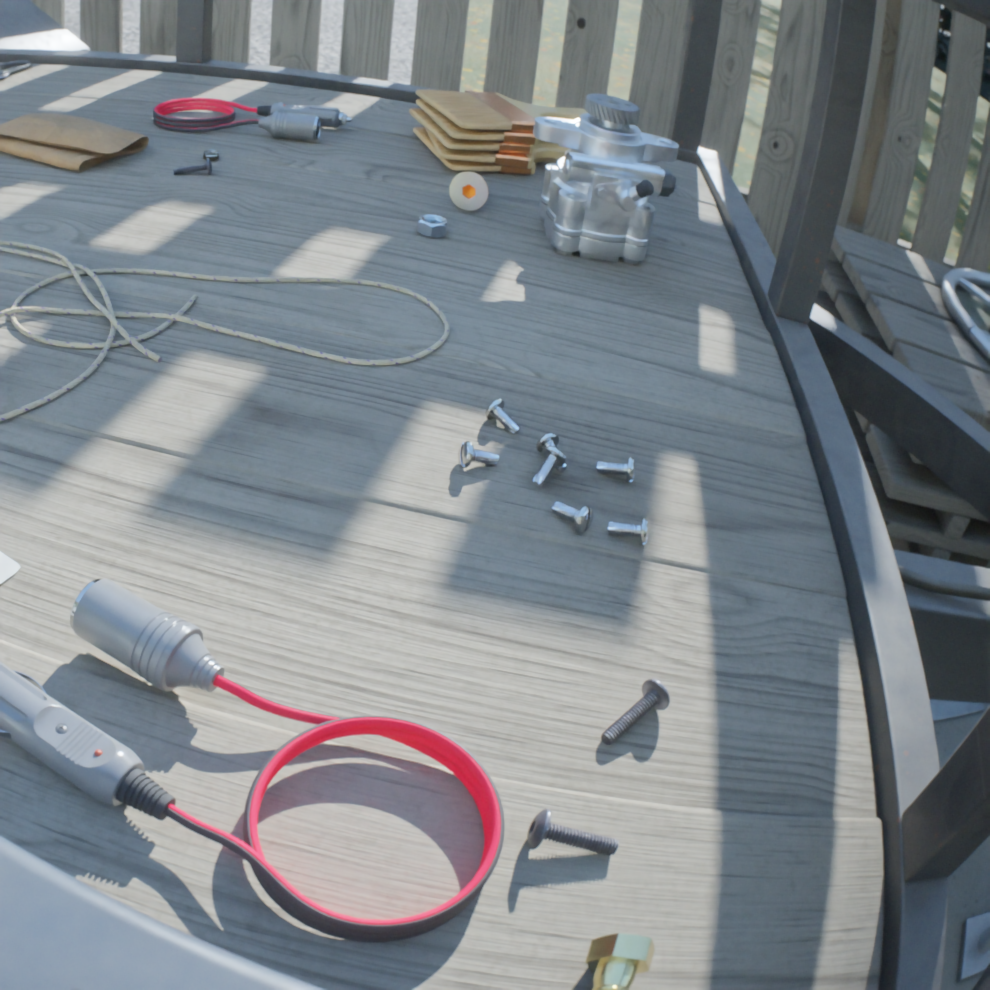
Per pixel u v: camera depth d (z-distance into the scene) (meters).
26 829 0.247
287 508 0.387
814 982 0.181
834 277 1.240
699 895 0.223
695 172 0.841
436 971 0.211
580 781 0.271
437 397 0.461
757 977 0.191
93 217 0.632
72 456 0.409
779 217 1.368
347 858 0.246
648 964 0.193
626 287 0.592
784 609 0.336
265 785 0.257
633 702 0.299
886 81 1.194
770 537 0.374
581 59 1.359
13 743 0.274
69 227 0.616
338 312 0.528
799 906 0.210
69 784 0.263
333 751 0.280
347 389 0.463
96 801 0.259
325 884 0.238
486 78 1.433
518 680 0.310
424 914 0.216
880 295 1.056
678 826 0.248
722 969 0.197
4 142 0.750
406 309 0.536
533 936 0.219
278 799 0.264
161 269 0.565
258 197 0.682
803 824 0.239
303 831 0.254
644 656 0.318
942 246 1.250
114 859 0.241
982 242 1.202
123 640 0.292
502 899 0.231
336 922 0.214
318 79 0.975
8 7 1.190
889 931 0.186
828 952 0.190
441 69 1.451
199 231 0.616
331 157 0.767
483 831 0.253
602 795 0.265
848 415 1.123
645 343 0.520
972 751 0.187
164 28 1.558
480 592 0.348
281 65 1.535
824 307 1.285
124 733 0.282
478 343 0.506
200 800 0.262
